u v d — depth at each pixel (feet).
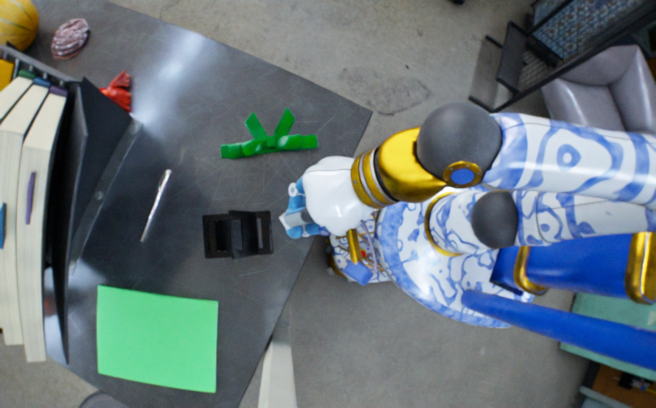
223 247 1.528
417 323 5.069
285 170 1.743
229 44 5.184
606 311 4.705
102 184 1.549
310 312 4.818
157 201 1.572
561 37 5.465
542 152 0.646
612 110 4.559
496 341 5.269
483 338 5.232
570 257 1.616
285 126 1.771
